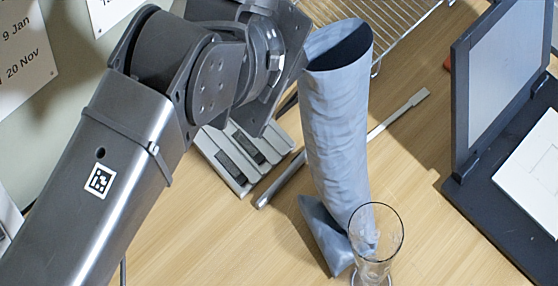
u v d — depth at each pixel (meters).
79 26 1.026
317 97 0.816
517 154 1.073
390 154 1.110
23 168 1.069
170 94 0.505
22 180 1.078
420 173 1.090
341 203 0.948
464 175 1.048
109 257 0.484
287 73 0.696
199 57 0.520
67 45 1.026
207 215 1.071
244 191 1.078
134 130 0.500
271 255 1.033
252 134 0.712
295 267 1.022
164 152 0.513
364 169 0.943
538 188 1.042
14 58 0.964
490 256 1.014
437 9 1.258
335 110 0.826
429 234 1.037
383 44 1.222
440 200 1.065
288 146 1.120
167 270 1.028
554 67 1.182
